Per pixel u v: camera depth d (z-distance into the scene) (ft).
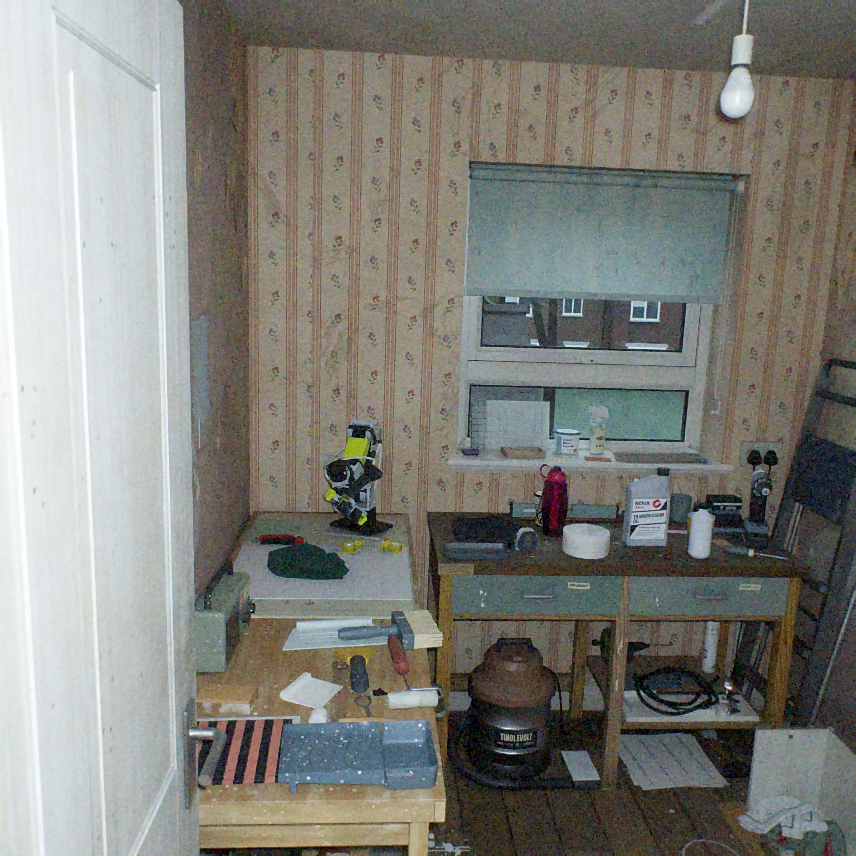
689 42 8.053
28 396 2.125
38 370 2.179
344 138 8.998
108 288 2.690
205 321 6.916
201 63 6.545
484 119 9.064
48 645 2.292
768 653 10.554
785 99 9.251
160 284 3.264
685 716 8.799
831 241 9.595
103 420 2.679
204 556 7.104
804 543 10.125
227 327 7.959
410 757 4.833
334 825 4.623
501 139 9.117
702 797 8.785
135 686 3.092
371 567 7.903
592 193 9.560
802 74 9.112
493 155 9.143
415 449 9.717
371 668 5.916
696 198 9.656
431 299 9.397
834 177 9.456
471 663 10.289
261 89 8.844
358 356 9.462
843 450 8.865
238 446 8.767
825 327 9.762
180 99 3.448
